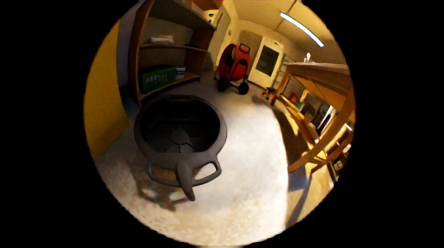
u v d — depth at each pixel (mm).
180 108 464
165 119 454
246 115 831
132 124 329
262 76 2203
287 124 994
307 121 700
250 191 255
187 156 224
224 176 321
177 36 679
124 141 214
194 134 484
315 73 308
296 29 626
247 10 942
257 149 511
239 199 215
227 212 147
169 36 572
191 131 494
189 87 984
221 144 302
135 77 302
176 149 366
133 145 243
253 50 2301
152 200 90
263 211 128
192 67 1159
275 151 521
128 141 235
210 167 348
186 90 900
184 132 461
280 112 1291
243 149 490
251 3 557
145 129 320
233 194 240
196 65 1125
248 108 972
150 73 434
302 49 1286
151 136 346
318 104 1103
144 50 407
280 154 500
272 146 562
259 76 2239
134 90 379
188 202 161
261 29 1665
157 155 182
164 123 456
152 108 373
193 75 1117
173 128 463
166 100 412
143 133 257
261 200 196
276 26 1131
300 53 1451
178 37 707
